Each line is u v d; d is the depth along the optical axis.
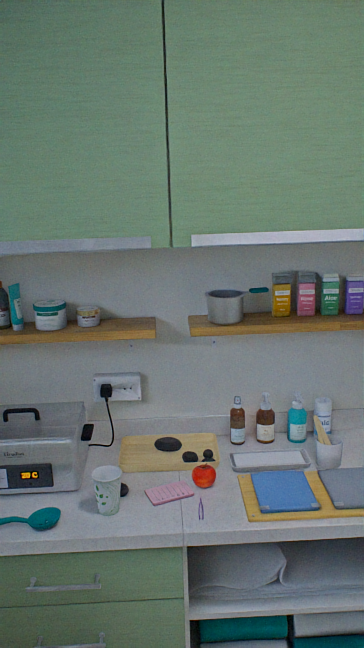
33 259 1.834
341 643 1.731
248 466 1.761
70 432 1.671
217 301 1.770
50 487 1.680
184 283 1.874
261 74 1.418
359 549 1.823
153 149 1.454
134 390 1.918
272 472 1.713
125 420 1.975
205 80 1.417
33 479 1.658
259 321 1.807
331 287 1.818
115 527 1.534
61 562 1.527
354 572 1.726
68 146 1.444
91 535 1.505
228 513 1.577
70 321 1.870
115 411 1.981
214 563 1.735
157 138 1.448
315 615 1.746
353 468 1.721
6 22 1.366
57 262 1.840
